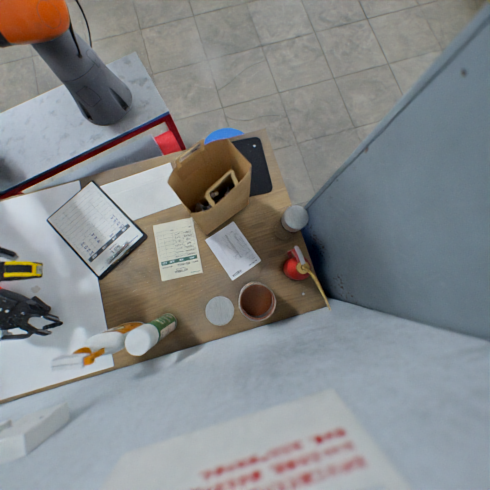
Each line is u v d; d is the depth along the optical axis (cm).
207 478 20.2
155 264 72.0
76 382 66.7
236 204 62.3
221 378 40.6
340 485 16.4
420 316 38.7
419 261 35.4
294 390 30.3
